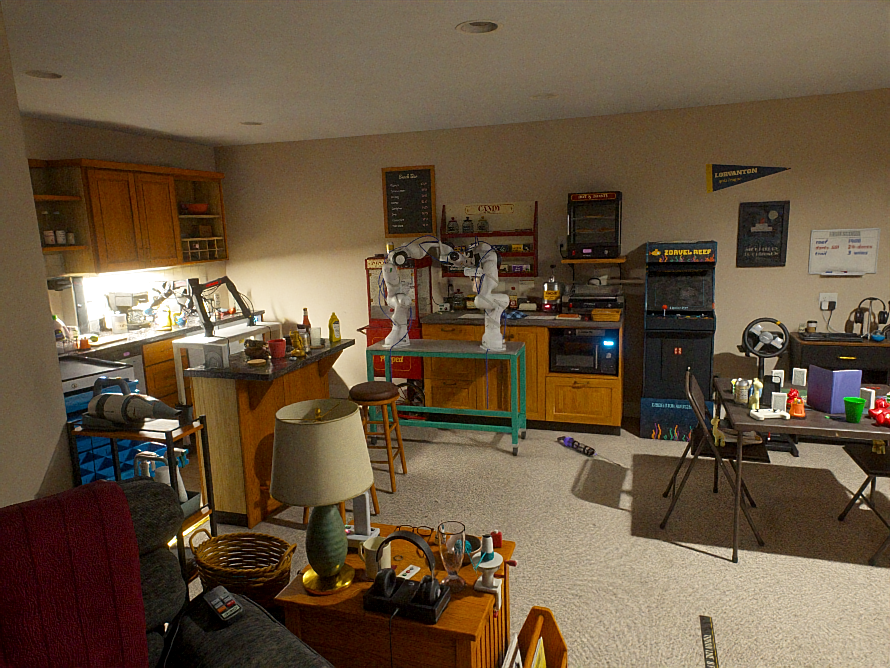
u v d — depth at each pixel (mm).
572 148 5028
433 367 5109
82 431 2361
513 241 5301
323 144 5704
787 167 4587
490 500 3771
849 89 4309
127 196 4709
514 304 5296
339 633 1826
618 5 2382
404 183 5513
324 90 3678
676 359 4581
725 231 4787
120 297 4861
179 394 4663
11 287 2177
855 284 4585
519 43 2833
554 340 4789
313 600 1822
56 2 2202
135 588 1514
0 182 2136
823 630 2548
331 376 6114
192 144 5802
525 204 5214
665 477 4028
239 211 6109
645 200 4925
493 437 4858
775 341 4304
